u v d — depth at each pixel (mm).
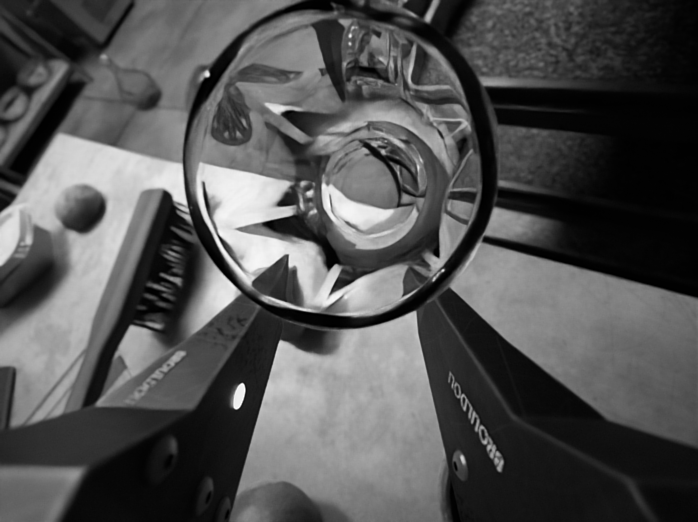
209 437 64
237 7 2206
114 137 2249
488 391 66
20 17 2680
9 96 2552
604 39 338
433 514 237
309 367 308
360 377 287
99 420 51
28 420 421
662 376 215
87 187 515
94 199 510
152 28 2582
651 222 438
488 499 69
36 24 2762
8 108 2494
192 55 2220
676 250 563
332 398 290
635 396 217
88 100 2587
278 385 313
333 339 308
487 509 70
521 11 391
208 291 384
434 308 91
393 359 282
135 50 2567
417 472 249
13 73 2737
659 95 279
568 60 346
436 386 93
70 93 2759
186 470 57
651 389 215
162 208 378
